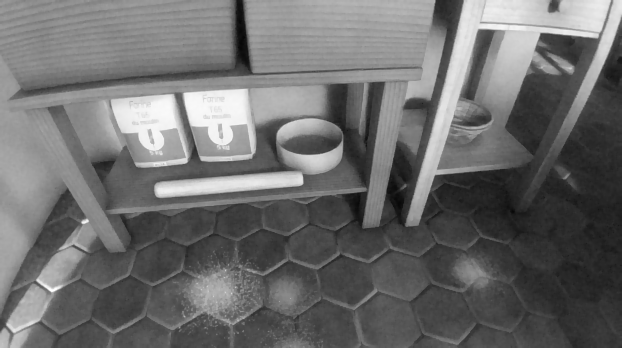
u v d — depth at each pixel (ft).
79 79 2.007
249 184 2.914
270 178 2.937
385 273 3.005
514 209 3.619
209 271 2.999
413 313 2.706
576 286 2.842
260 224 3.476
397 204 3.732
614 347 2.321
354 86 3.538
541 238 3.326
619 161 4.483
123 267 2.999
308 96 4.163
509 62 4.233
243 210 3.628
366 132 4.669
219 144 3.204
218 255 3.143
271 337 2.528
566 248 3.209
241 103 2.963
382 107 2.482
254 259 3.113
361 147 3.593
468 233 3.389
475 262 3.104
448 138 3.545
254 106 4.145
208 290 2.849
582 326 2.521
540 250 3.199
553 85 6.701
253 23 1.893
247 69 2.190
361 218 3.405
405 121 3.927
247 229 3.410
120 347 2.398
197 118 3.004
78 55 1.886
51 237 3.242
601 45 2.307
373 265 3.075
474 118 3.703
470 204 3.738
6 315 2.479
